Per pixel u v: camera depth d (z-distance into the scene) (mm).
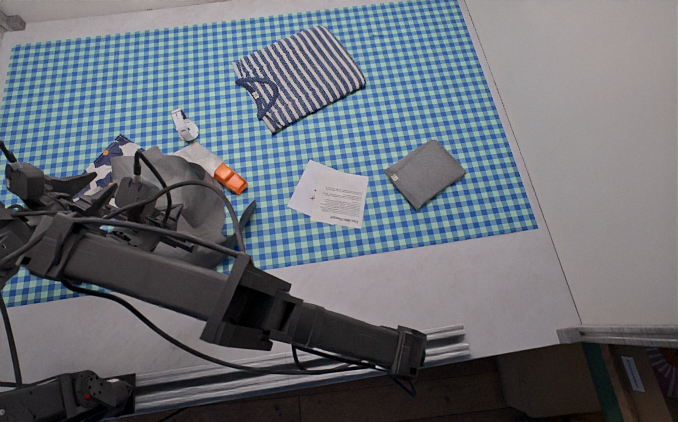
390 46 907
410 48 905
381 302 699
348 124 830
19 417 409
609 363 779
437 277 716
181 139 816
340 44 892
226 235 741
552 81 674
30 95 854
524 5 723
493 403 1410
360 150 808
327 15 941
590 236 634
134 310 441
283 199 768
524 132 784
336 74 857
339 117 836
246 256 350
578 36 598
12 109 841
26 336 674
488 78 877
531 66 729
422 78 874
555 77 665
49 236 360
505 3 785
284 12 945
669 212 487
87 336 675
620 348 760
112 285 355
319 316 439
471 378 1440
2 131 821
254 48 903
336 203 764
